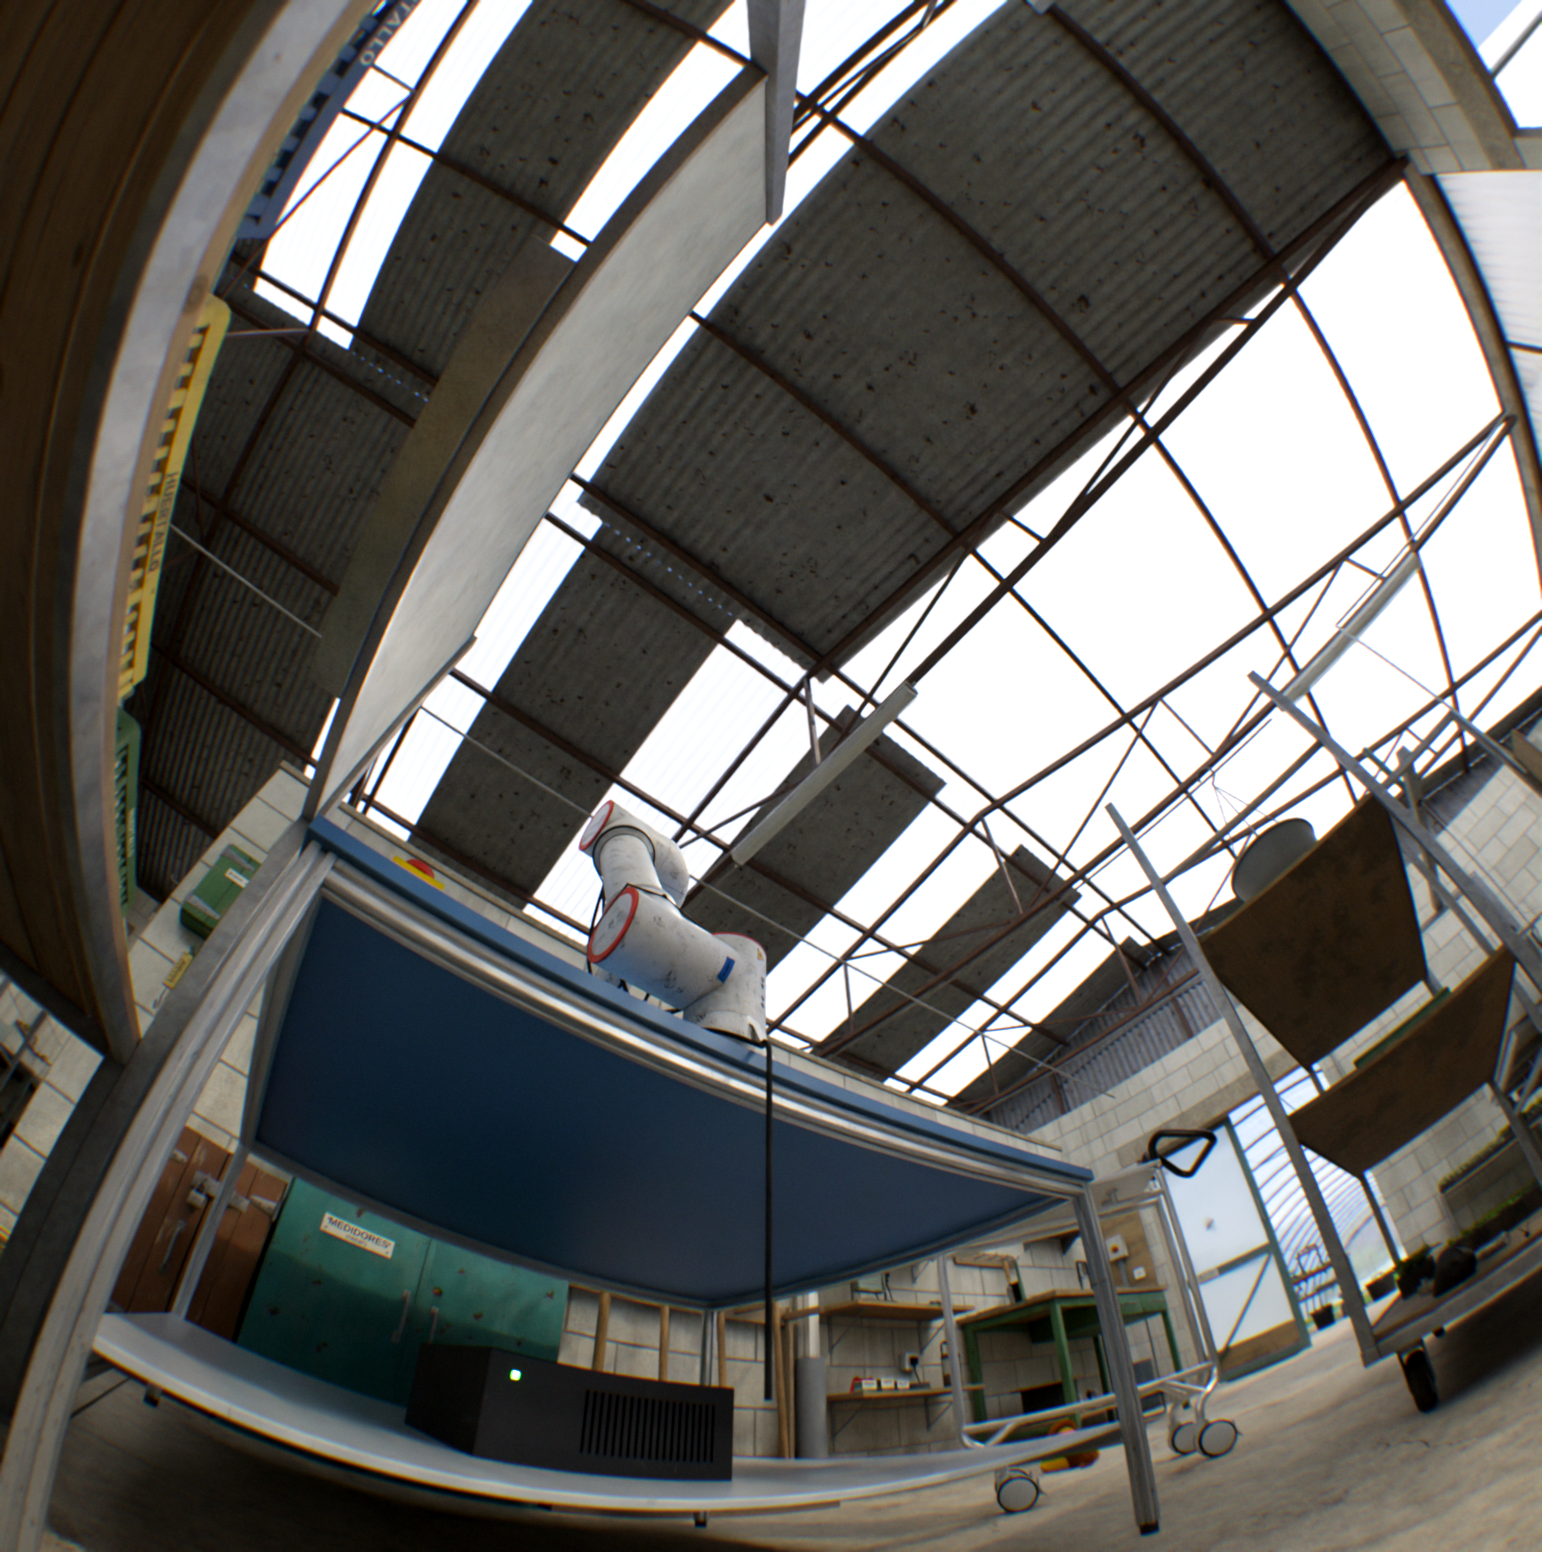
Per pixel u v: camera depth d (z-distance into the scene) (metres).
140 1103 0.543
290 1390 0.414
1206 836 4.562
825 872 4.763
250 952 0.437
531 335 0.633
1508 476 2.125
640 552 3.719
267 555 3.358
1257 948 1.237
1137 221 2.084
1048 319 2.508
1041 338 2.601
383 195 2.334
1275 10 1.041
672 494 3.459
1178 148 1.769
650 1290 1.457
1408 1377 0.370
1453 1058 0.832
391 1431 0.395
